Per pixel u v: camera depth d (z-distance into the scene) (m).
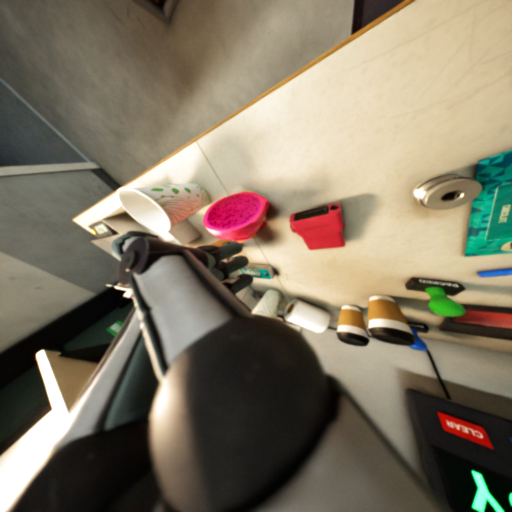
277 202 0.232
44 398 0.820
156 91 0.832
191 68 0.716
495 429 0.232
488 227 0.161
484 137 0.123
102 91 0.923
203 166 0.226
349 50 0.113
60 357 0.516
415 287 0.253
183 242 0.327
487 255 0.192
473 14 0.090
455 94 0.113
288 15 0.531
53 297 1.200
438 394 0.313
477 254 0.190
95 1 0.652
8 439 0.500
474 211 0.158
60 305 1.228
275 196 0.225
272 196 0.227
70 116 1.131
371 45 0.108
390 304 0.295
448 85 0.111
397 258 0.239
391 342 0.275
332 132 0.151
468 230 0.173
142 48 0.718
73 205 1.306
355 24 0.393
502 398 0.287
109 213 0.322
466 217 0.169
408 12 0.096
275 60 0.616
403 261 0.240
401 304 0.325
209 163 0.220
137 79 0.818
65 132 1.266
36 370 1.032
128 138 1.115
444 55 0.103
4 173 1.040
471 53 0.099
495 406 0.281
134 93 0.875
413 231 0.199
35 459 0.420
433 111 0.122
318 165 0.177
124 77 0.831
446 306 0.206
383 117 0.132
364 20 0.383
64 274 1.251
